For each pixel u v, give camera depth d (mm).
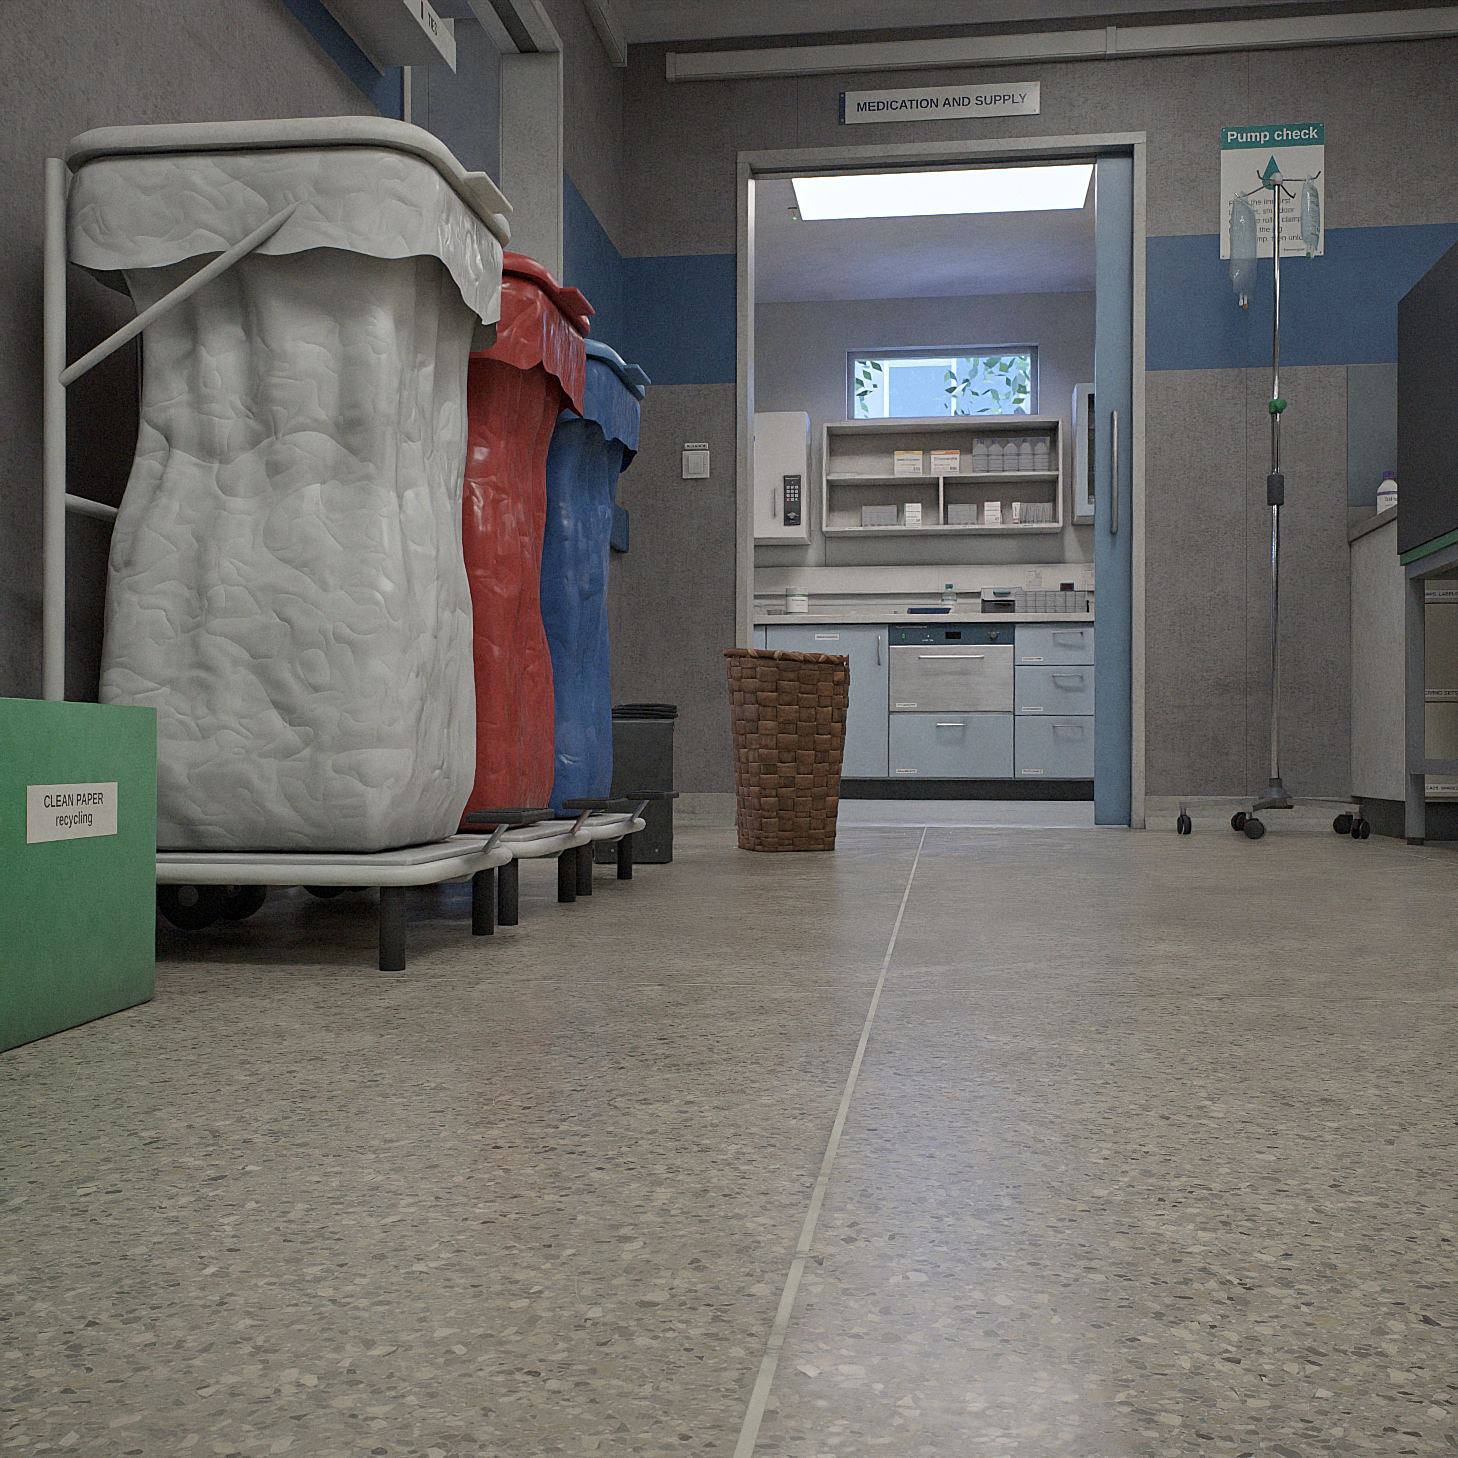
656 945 1902
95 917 1363
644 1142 943
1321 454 4842
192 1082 1114
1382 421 4816
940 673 7732
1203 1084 1115
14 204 1801
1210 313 4889
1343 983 1609
